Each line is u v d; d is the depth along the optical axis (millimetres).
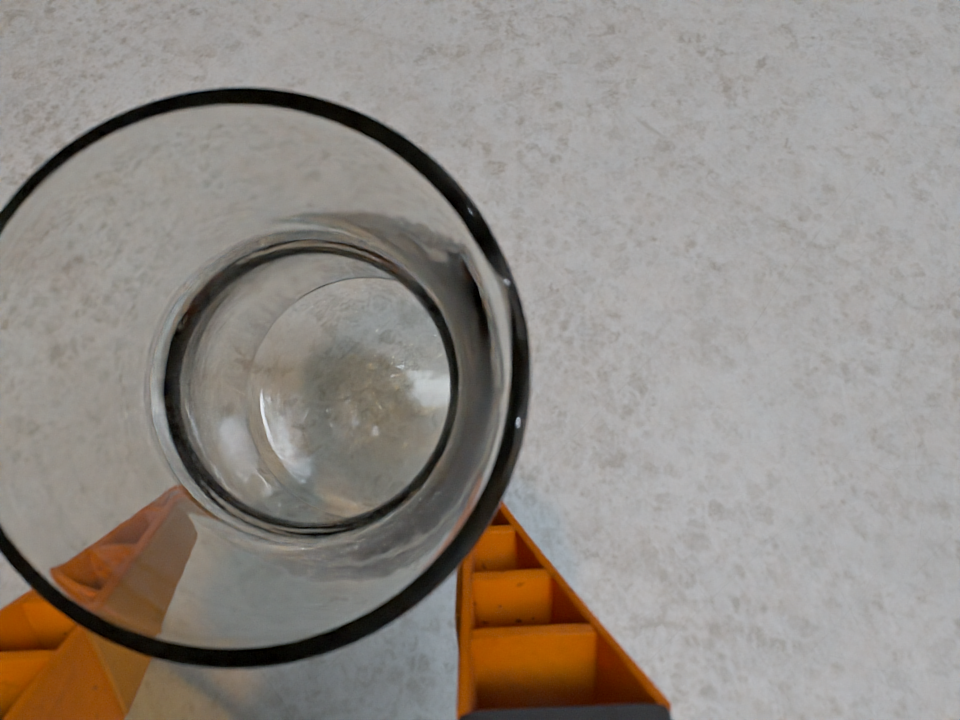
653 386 300
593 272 317
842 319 307
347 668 268
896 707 260
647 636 269
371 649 270
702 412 296
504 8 364
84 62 359
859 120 338
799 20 357
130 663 130
